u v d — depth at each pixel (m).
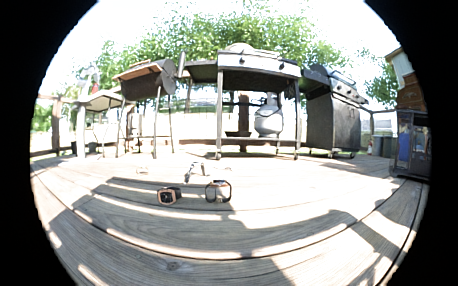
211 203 0.317
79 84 0.487
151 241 0.152
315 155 1.366
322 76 0.867
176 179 0.492
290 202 0.310
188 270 0.114
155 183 0.422
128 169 0.576
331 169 0.646
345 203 0.247
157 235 0.171
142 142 1.492
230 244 0.174
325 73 0.897
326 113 1.037
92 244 0.083
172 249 0.147
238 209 0.292
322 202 0.283
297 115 0.909
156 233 0.175
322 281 0.073
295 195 0.352
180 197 0.322
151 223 0.200
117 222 0.167
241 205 0.310
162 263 0.115
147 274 0.088
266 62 0.789
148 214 0.228
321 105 1.099
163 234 0.178
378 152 1.395
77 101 0.502
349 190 0.321
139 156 1.065
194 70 0.968
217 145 0.906
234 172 0.635
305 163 0.865
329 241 0.141
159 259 0.120
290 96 1.074
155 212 0.242
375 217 0.139
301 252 0.137
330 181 0.441
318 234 0.168
